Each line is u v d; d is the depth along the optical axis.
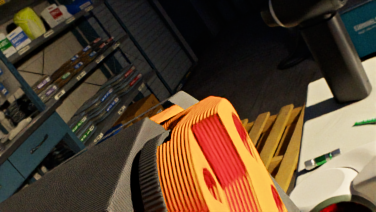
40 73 3.038
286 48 3.431
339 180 0.332
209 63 4.713
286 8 0.517
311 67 2.751
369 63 0.641
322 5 0.485
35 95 2.332
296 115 2.162
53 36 3.191
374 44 2.126
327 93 0.652
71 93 3.259
